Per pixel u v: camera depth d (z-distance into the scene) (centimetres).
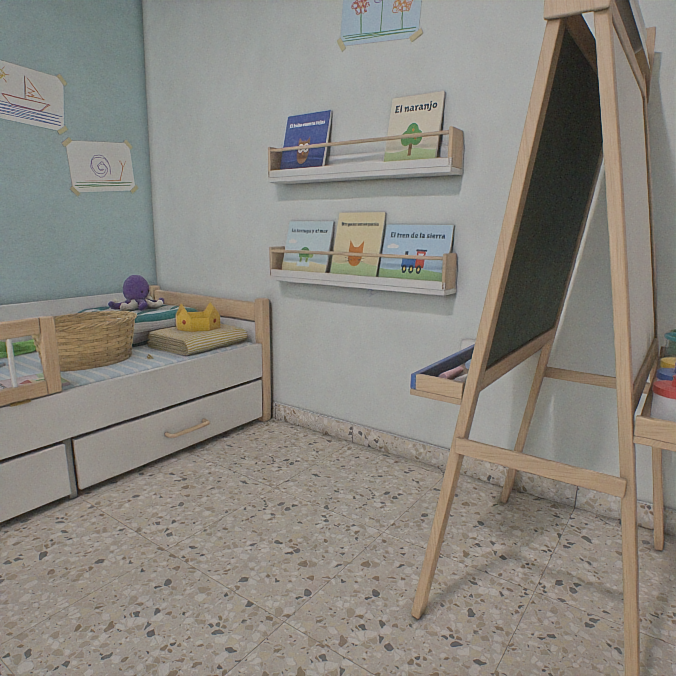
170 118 224.0
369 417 187.3
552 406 147.6
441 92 149.9
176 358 178.1
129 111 225.5
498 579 116.5
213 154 211.9
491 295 83.5
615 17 73.0
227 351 189.8
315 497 152.2
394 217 167.4
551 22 71.3
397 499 151.6
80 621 101.6
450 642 98.1
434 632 100.6
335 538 131.9
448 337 163.3
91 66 208.7
